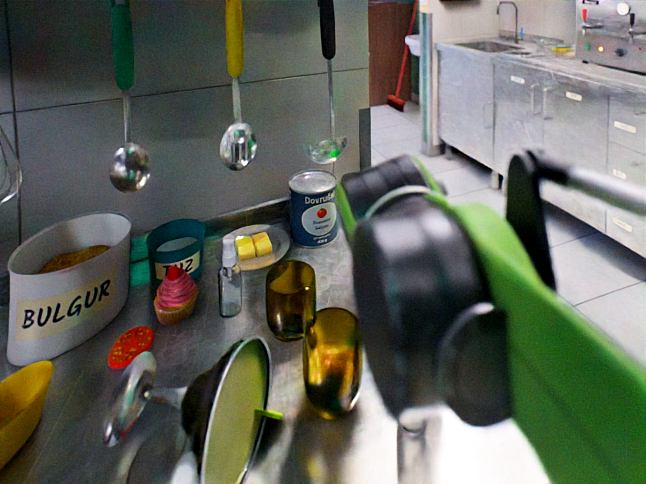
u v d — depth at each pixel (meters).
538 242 0.291
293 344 0.688
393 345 0.240
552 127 2.398
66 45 0.829
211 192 0.959
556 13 3.048
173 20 0.899
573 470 0.214
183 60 0.913
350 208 0.362
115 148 0.877
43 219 0.841
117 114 0.873
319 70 1.036
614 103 2.076
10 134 0.809
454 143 3.175
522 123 2.587
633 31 2.084
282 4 0.986
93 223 0.835
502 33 3.475
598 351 0.188
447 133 3.242
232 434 0.536
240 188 0.984
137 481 0.562
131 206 0.898
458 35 3.387
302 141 1.034
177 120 0.918
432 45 3.297
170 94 0.909
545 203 2.722
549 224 2.507
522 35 3.295
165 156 0.915
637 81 2.023
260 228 0.960
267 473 0.549
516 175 0.310
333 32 0.805
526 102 2.549
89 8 0.839
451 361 0.238
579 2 2.465
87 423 0.620
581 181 0.263
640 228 2.017
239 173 0.980
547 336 0.215
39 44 0.813
